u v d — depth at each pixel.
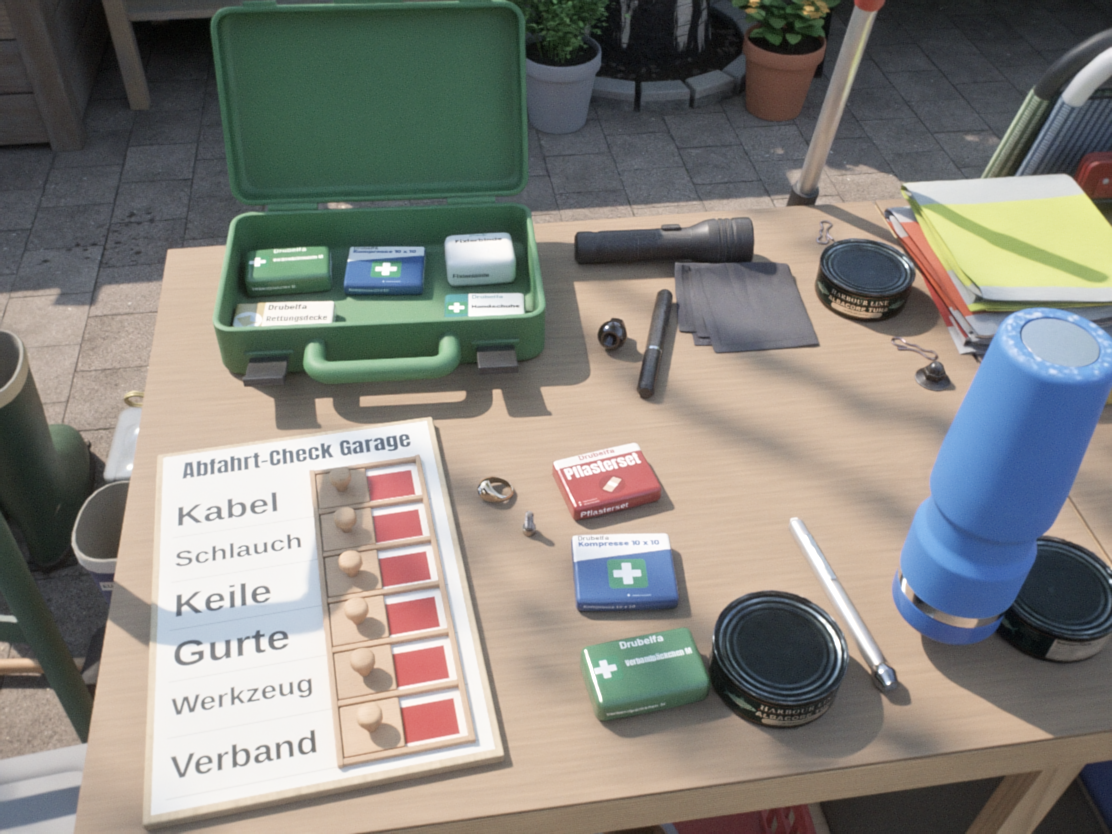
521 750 0.673
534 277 0.950
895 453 0.865
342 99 0.998
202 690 0.689
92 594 1.679
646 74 2.855
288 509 0.798
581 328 0.968
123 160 2.578
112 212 2.424
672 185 2.552
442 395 0.902
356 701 0.681
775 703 0.666
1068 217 1.018
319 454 0.839
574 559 0.765
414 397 0.899
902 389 0.920
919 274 1.047
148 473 0.832
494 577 0.769
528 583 0.765
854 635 0.727
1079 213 1.021
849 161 2.647
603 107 2.809
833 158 2.656
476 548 0.787
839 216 1.106
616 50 2.853
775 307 0.989
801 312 0.983
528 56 2.623
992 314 0.940
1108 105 1.075
